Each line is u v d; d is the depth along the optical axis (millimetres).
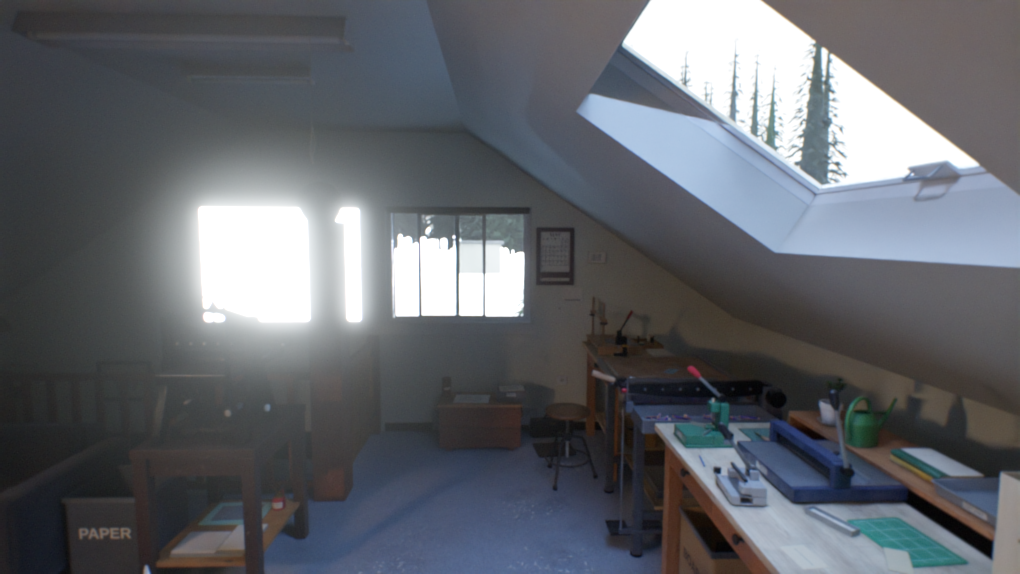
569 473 3903
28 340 4566
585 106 2073
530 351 4702
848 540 1551
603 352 4131
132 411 4649
